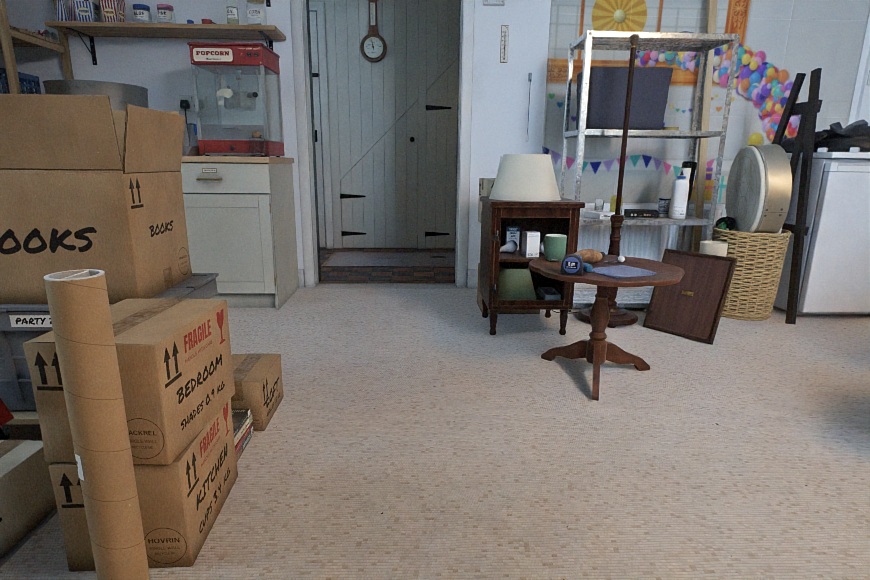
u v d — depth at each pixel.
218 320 1.149
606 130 2.594
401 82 4.485
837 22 3.036
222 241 2.683
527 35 2.997
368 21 4.358
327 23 4.351
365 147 4.607
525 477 1.324
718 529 1.141
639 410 1.692
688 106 3.124
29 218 1.244
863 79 3.116
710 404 1.740
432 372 1.982
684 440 1.510
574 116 3.116
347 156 4.621
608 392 1.824
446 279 3.575
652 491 1.272
